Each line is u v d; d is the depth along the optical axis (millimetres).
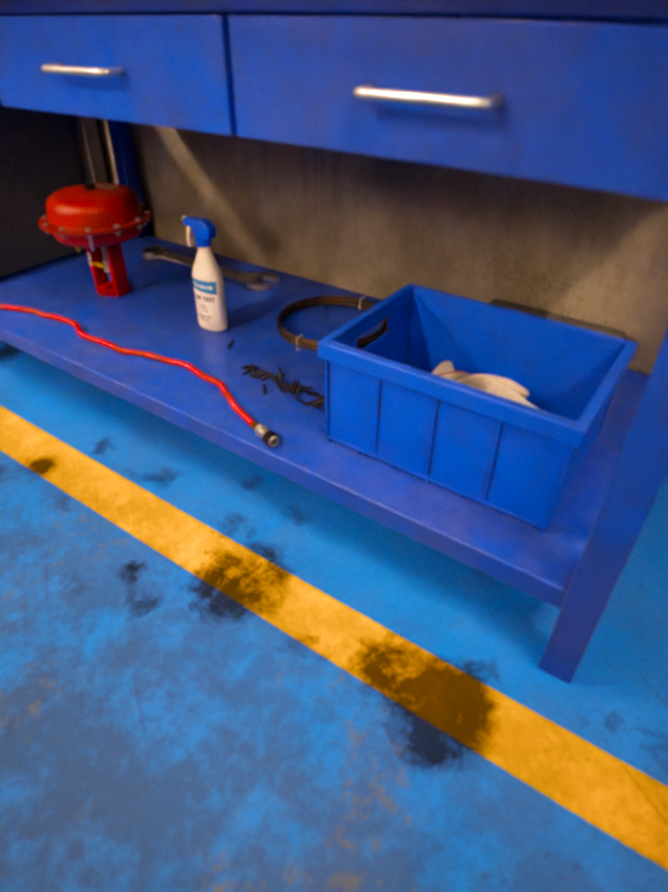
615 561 712
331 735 809
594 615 773
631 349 914
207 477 1248
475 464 883
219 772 769
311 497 1199
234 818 724
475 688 865
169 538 1105
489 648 920
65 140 1847
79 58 821
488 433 841
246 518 1150
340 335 953
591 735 808
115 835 707
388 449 974
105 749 791
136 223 1422
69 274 1691
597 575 738
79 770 768
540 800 741
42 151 1801
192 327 1415
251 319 1451
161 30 717
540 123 529
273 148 1556
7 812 726
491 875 676
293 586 1016
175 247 1876
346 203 1511
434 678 878
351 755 787
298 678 878
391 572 1042
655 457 618
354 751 792
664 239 1136
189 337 1373
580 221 1209
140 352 1291
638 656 907
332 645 923
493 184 1274
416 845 701
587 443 936
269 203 1655
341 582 1024
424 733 812
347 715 832
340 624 955
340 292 1587
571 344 985
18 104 951
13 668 887
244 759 782
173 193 1856
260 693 858
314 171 1519
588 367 987
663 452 610
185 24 693
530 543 855
